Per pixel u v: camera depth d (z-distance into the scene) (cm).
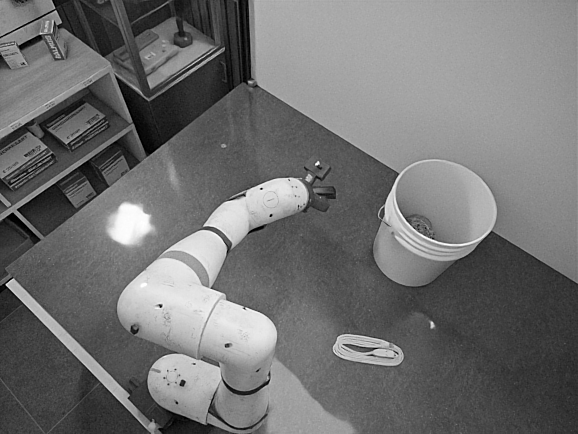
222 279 147.6
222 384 90.0
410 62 134.5
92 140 207.1
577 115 112.8
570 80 108.0
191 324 71.0
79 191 223.9
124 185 165.3
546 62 108.7
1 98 168.9
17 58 174.3
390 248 136.5
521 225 150.9
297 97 182.9
